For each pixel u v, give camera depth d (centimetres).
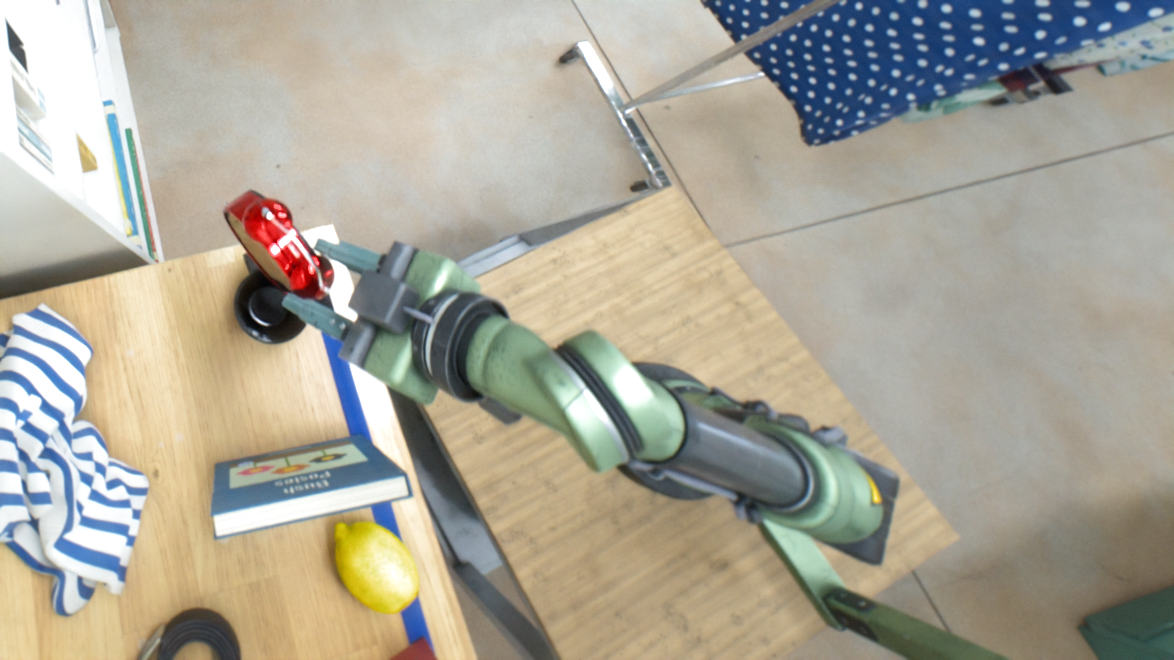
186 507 76.6
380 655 70.6
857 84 125.6
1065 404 152.5
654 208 104.9
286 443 79.8
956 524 141.2
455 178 176.0
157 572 73.6
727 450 36.1
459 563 125.8
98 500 72.7
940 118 186.7
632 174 177.4
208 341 85.1
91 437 76.2
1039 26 97.0
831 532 39.2
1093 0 90.0
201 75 189.5
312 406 81.7
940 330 159.8
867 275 165.7
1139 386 154.6
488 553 125.7
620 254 101.4
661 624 80.3
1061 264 167.8
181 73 189.7
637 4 203.6
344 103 186.0
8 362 77.9
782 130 184.2
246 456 79.1
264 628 71.5
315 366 83.9
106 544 71.6
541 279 99.4
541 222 170.8
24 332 81.8
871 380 154.3
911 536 84.9
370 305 42.2
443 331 39.1
